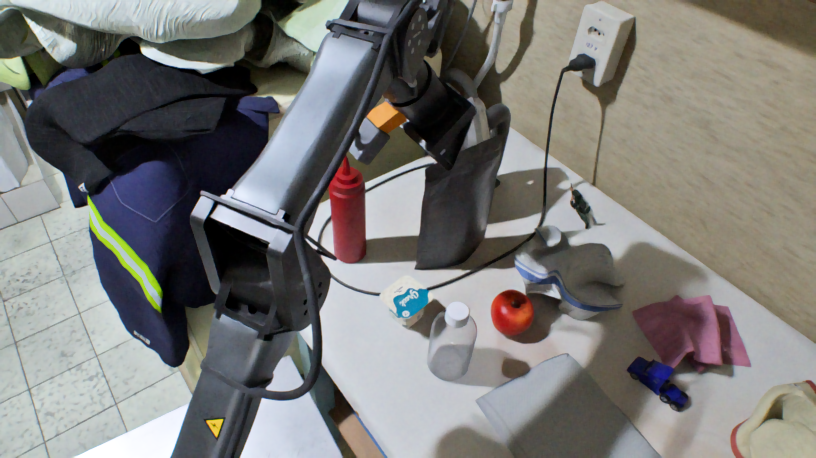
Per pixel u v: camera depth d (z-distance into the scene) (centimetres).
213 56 93.3
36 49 92.1
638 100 92.7
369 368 77.5
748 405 75.5
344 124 44.2
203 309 115.4
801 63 70.8
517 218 99.3
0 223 203.7
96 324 178.1
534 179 107.0
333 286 87.3
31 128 86.6
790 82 72.8
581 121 104.7
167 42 91.0
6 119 212.2
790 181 78.1
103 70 87.9
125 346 172.9
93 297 185.4
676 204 95.3
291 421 69.1
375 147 60.0
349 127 41.0
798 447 65.1
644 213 101.7
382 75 46.8
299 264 41.8
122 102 83.1
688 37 81.4
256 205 40.8
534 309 85.5
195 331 120.7
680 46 82.9
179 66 87.7
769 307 89.1
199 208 41.3
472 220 86.3
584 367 78.8
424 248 86.8
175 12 83.3
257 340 44.6
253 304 45.5
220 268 47.2
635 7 86.2
